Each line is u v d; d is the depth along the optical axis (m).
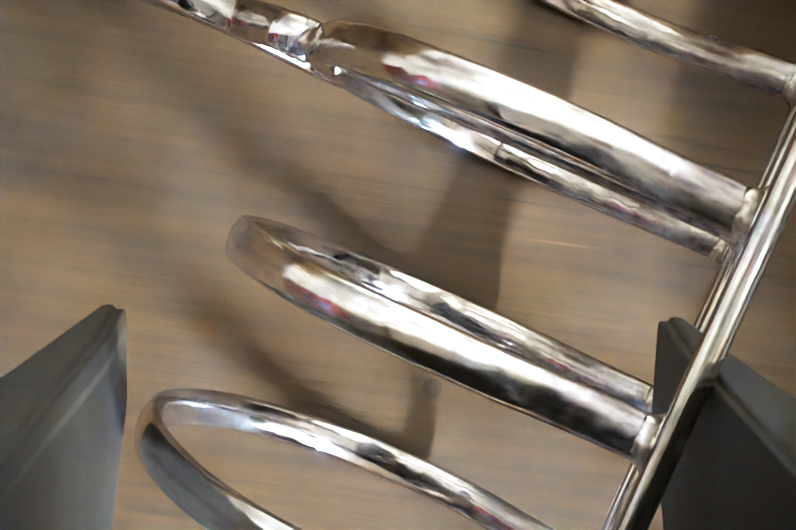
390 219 0.219
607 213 0.216
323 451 0.217
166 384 0.217
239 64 0.214
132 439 0.217
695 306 0.226
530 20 0.219
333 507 0.222
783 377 0.229
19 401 0.135
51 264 0.213
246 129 0.215
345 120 0.217
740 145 0.224
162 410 0.179
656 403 0.171
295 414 0.213
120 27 0.211
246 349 0.218
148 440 0.164
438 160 0.219
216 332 0.217
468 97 0.144
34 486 0.132
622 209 0.214
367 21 0.216
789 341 0.228
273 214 0.217
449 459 0.224
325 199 0.217
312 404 0.220
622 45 0.221
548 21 0.219
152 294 0.216
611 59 0.221
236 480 0.220
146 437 0.165
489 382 0.144
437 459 0.223
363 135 0.217
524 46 0.219
